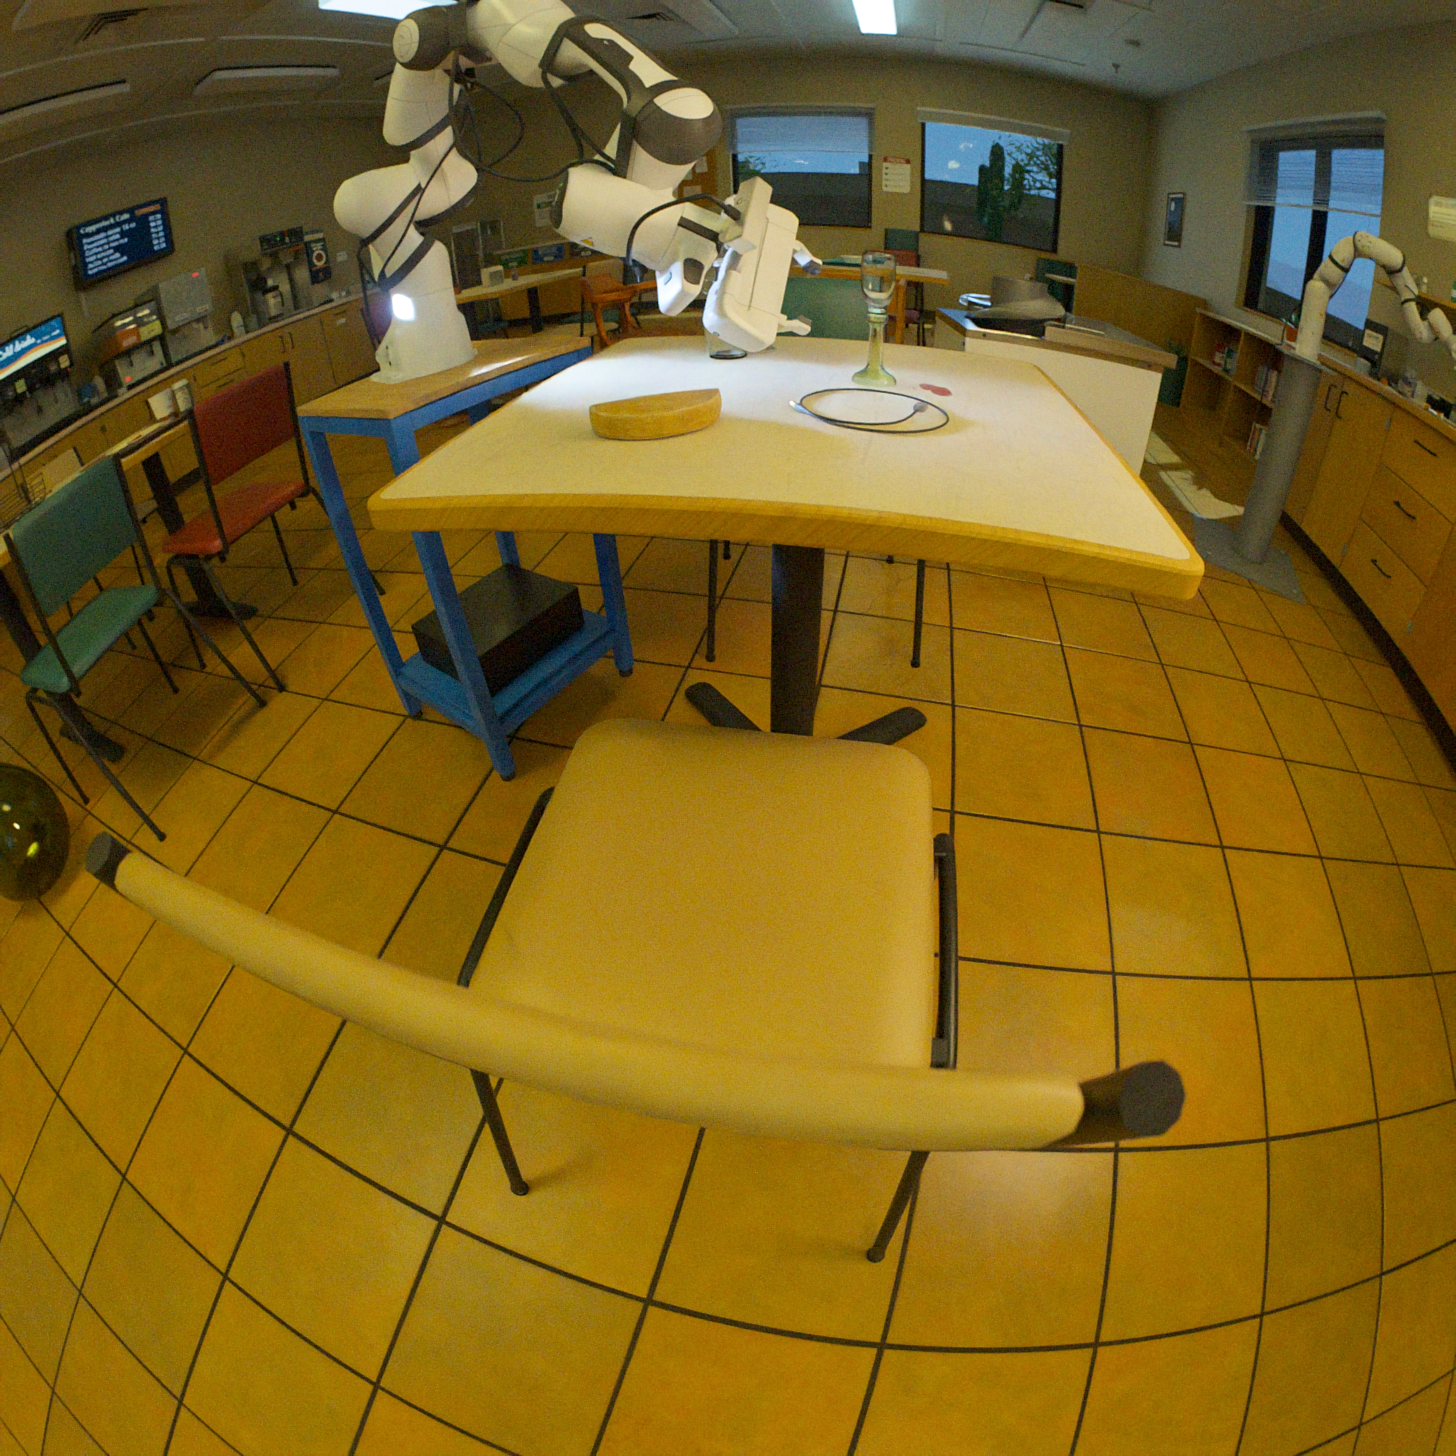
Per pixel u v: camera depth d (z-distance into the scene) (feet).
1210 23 4.555
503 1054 0.393
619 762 2.283
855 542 1.529
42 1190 1.521
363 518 7.836
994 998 2.954
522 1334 1.777
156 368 9.609
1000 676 4.829
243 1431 0.965
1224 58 5.740
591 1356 1.726
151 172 7.346
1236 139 7.391
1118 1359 1.425
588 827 2.073
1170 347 11.670
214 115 7.512
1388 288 4.319
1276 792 3.736
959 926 3.292
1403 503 4.237
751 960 1.715
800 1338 1.798
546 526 1.686
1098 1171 2.178
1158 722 4.368
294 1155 2.270
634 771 2.251
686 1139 2.530
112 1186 1.783
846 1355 1.713
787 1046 1.519
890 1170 2.361
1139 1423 1.112
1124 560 1.365
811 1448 1.370
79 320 7.579
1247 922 3.021
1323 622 5.435
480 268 20.931
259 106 8.333
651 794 2.174
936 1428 1.373
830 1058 1.488
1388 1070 2.003
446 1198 2.243
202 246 10.139
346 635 5.658
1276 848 3.377
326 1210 2.085
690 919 1.821
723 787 2.186
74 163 5.039
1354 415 4.949
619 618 4.597
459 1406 1.445
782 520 1.534
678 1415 1.519
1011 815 3.830
